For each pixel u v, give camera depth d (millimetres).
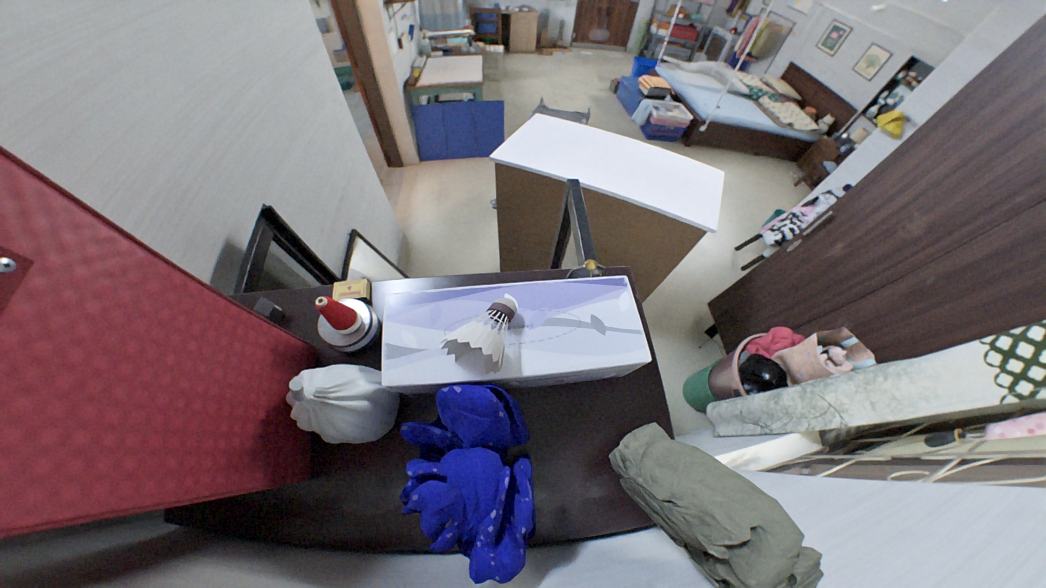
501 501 247
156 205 378
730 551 153
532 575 254
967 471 308
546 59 4001
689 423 1784
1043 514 92
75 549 149
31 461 68
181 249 446
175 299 182
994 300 516
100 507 93
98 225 115
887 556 137
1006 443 353
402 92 1985
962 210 571
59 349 92
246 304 433
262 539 304
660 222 1101
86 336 109
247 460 235
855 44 2108
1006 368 298
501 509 247
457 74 2072
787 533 135
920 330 755
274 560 247
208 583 167
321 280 831
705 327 2087
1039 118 323
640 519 342
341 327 360
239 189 603
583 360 334
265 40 559
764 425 971
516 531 249
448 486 254
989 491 146
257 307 385
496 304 328
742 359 1275
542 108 1927
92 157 248
